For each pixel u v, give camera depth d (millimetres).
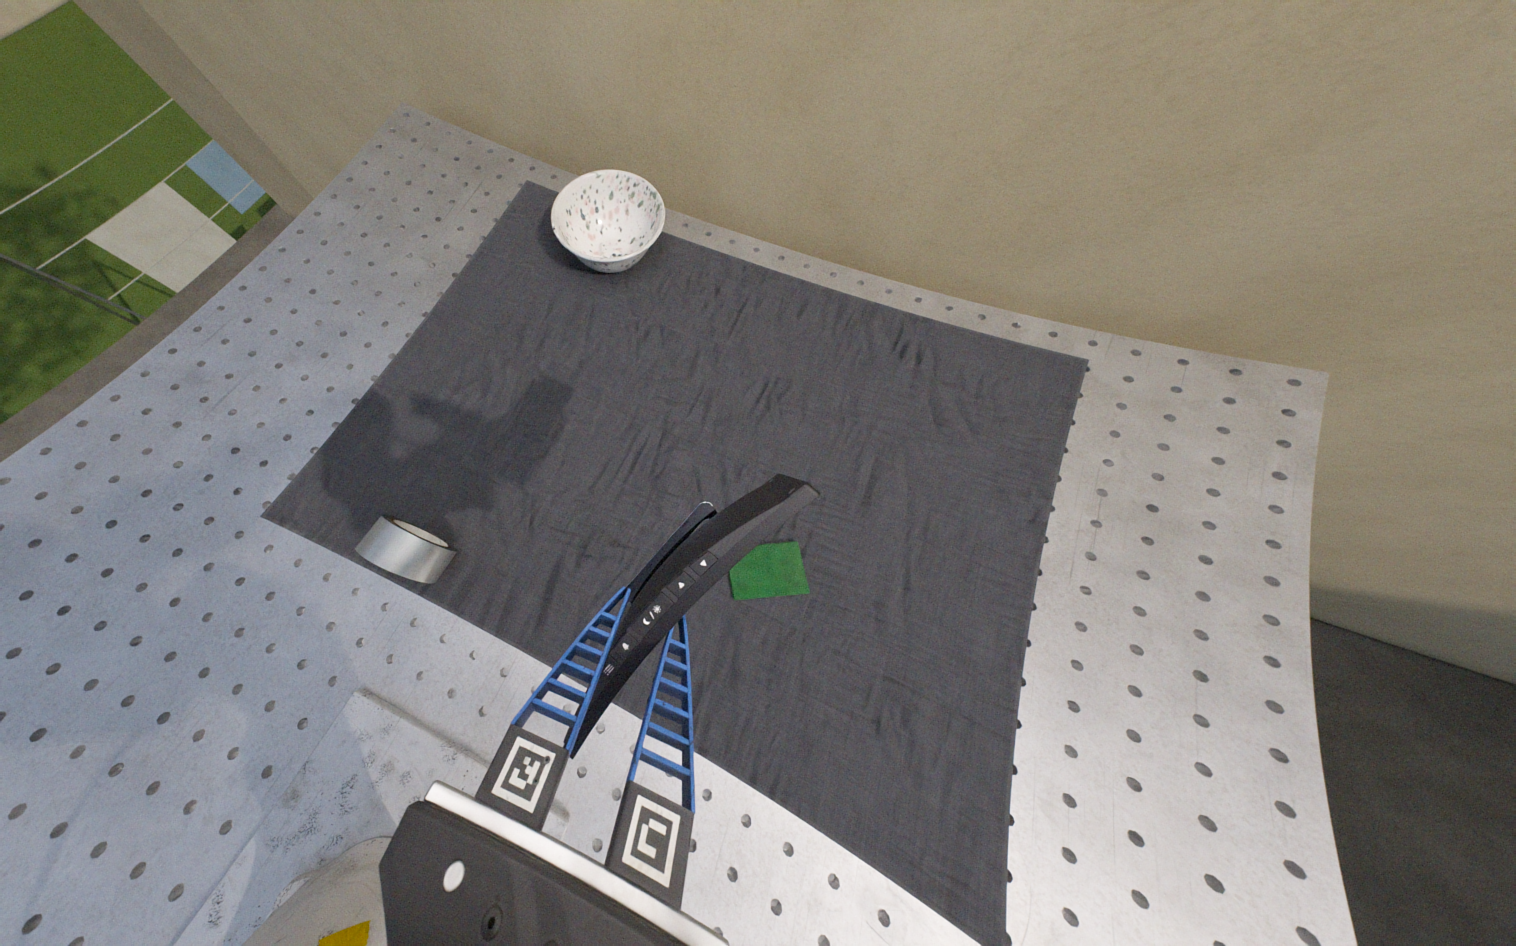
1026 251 655
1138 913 465
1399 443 745
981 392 644
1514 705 1149
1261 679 525
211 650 554
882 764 495
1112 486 595
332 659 545
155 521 609
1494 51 459
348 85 981
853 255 757
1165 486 594
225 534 601
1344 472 810
